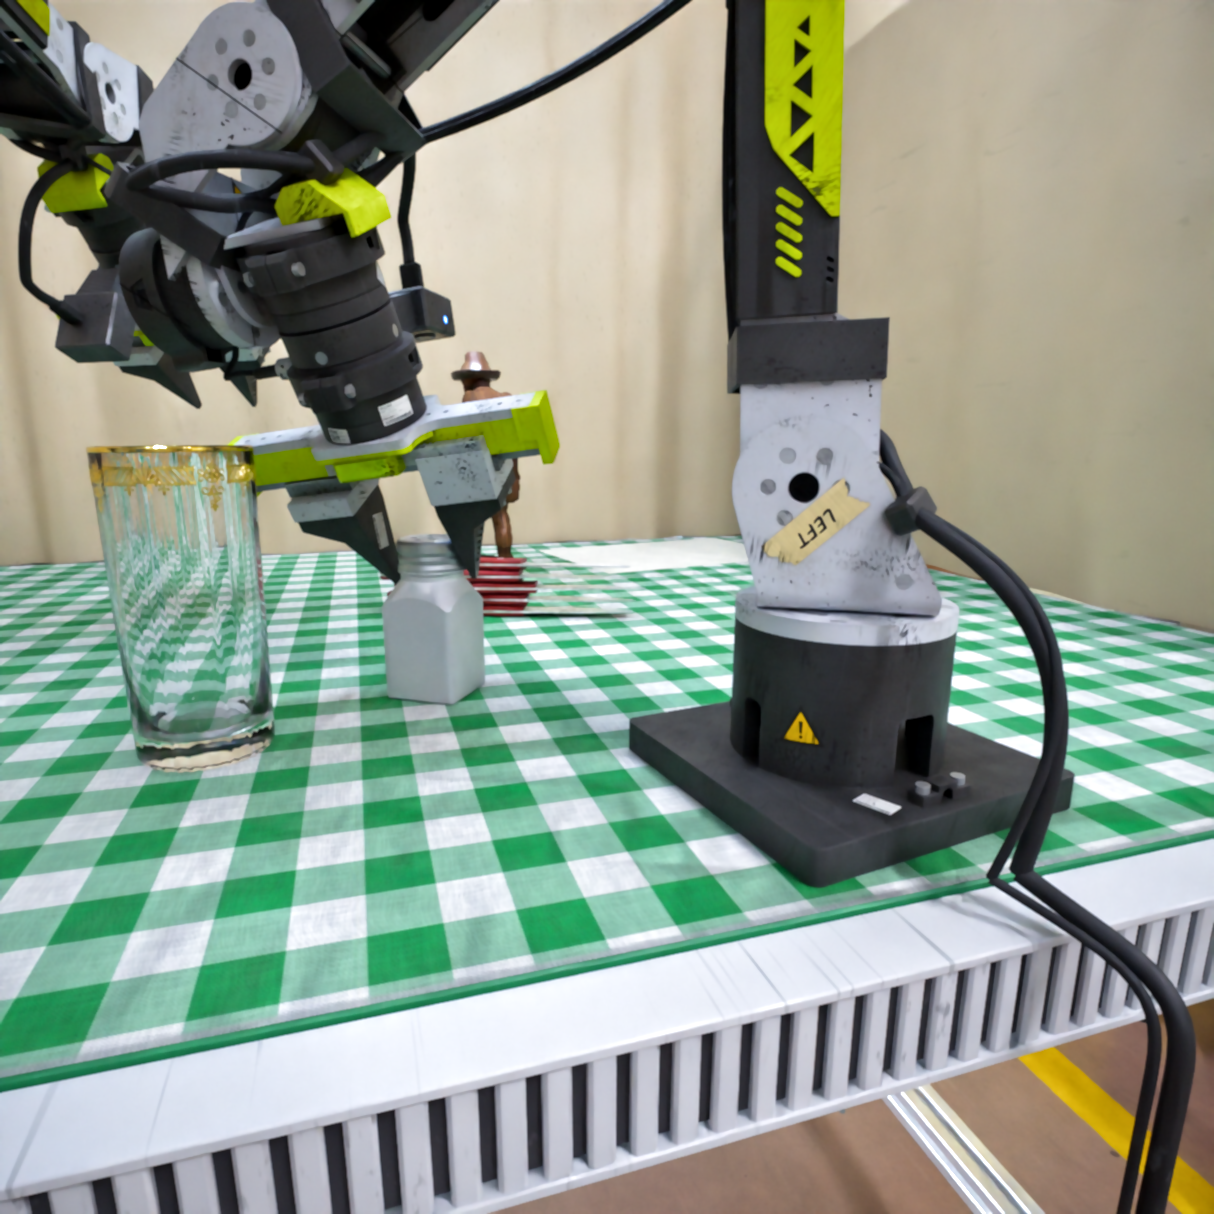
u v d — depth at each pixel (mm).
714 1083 220
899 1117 964
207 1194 179
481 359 842
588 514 1169
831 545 305
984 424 837
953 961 236
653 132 1075
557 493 1154
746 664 333
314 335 359
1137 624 649
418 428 395
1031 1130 1153
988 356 825
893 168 948
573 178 1067
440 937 243
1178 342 636
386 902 262
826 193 280
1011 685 490
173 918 253
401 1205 202
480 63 1001
